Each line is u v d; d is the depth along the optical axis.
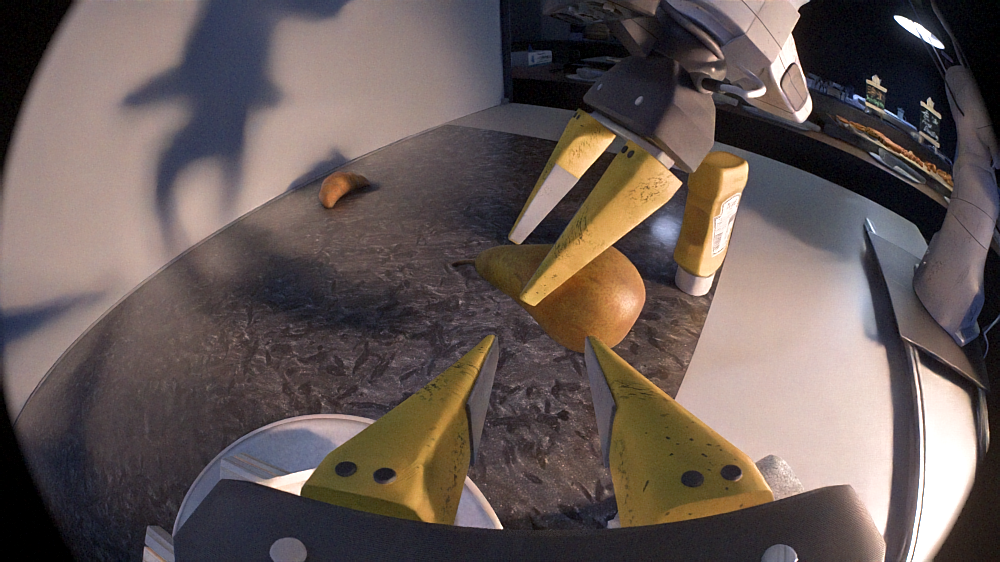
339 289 0.410
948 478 0.111
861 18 1.727
